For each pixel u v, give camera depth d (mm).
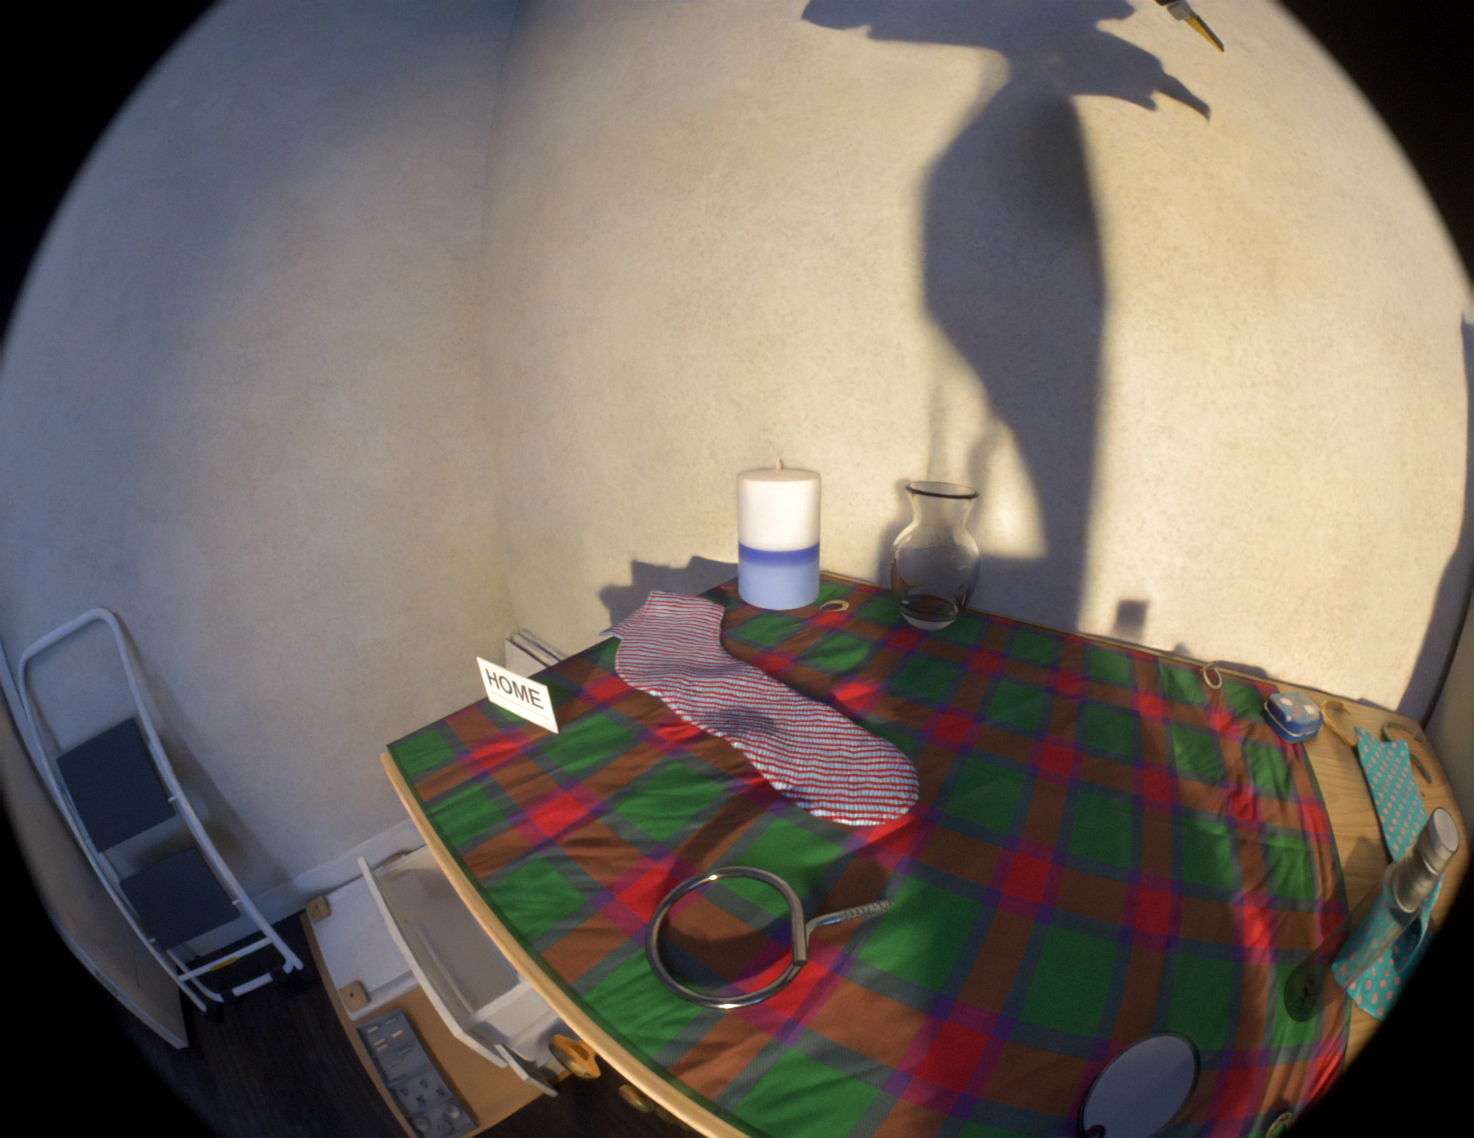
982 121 269
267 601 613
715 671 323
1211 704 237
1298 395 185
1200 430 260
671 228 509
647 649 351
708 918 157
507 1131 326
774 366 491
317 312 573
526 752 247
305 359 585
